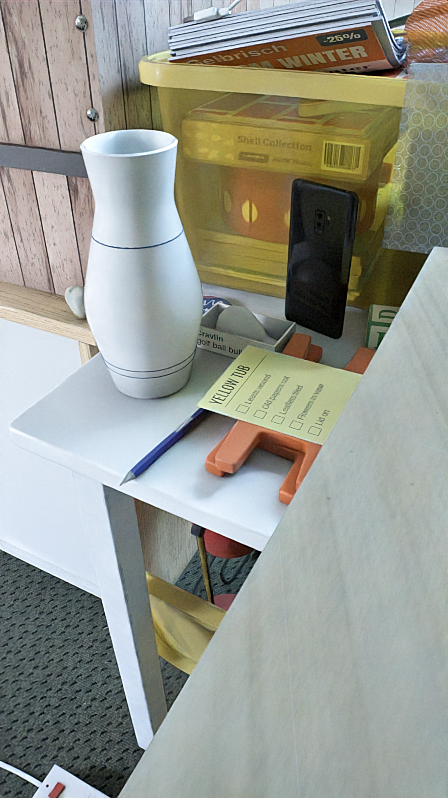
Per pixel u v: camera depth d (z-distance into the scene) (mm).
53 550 1135
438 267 174
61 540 1095
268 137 618
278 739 72
